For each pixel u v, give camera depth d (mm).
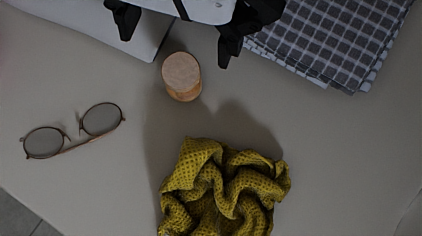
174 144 754
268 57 732
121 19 624
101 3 685
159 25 688
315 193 745
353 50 677
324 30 676
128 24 639
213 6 552
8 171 770
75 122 761
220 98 748
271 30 675
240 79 746
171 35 749
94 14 690
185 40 748
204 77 749
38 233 1624
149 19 687
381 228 742
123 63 754
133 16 644
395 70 733
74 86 760
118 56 755
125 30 640
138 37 694
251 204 733
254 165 731
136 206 761
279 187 727
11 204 1626
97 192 763
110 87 757
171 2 564
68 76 760
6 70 765
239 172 725
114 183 761
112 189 762
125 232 763
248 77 745
